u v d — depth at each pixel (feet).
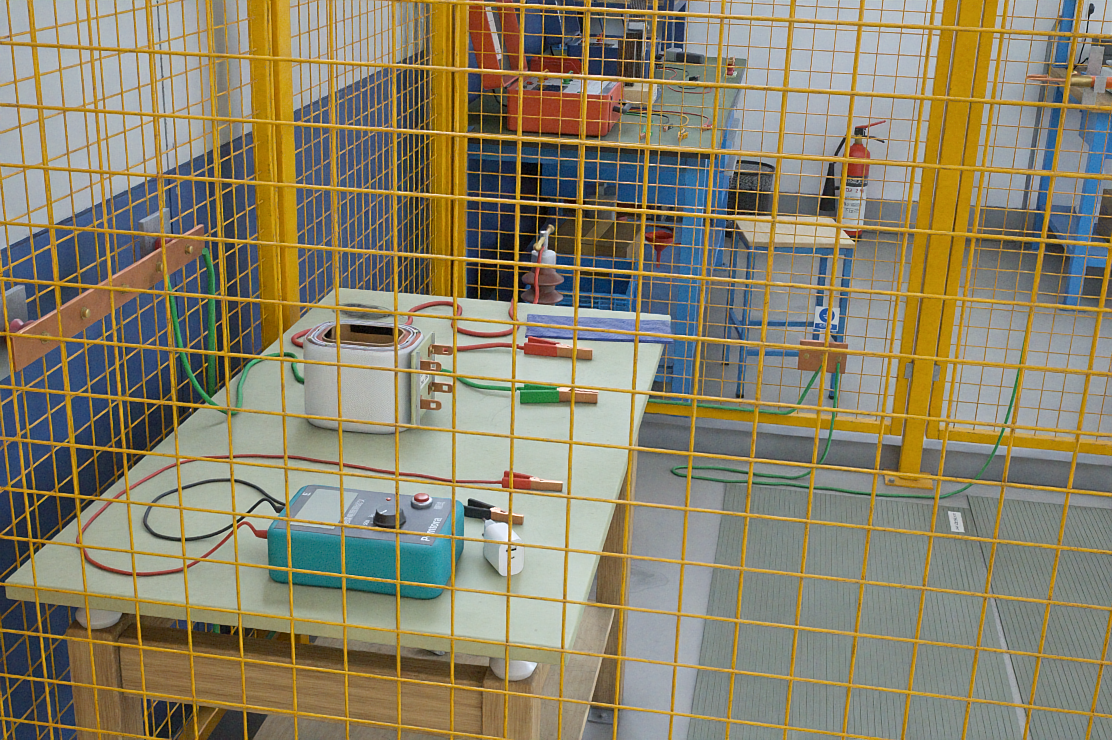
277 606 4.675
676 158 11.861
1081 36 3.220
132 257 6.741
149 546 5.042
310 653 4.922
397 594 4.048
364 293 8.017
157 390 7.154
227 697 4.984
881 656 9.121
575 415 6.371
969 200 10.930
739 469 11.833
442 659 7.552
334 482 5.607
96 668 4.996
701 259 16.076
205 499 5.420
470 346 7.133
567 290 14.090
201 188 7.472
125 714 5.104
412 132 3.560
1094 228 17.746
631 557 3.869
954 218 11.068
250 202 8.183
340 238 9.015
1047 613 3.731
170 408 7.331
